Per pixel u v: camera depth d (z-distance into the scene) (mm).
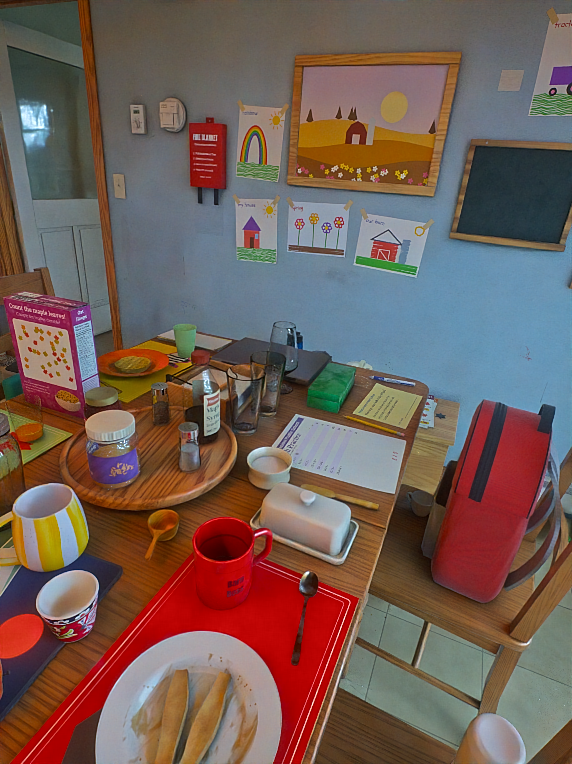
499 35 1414
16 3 2108
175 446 875
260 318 2182
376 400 1201
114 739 428
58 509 673
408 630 1391
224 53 1776
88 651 526
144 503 716
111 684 490
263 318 2175
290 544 695
